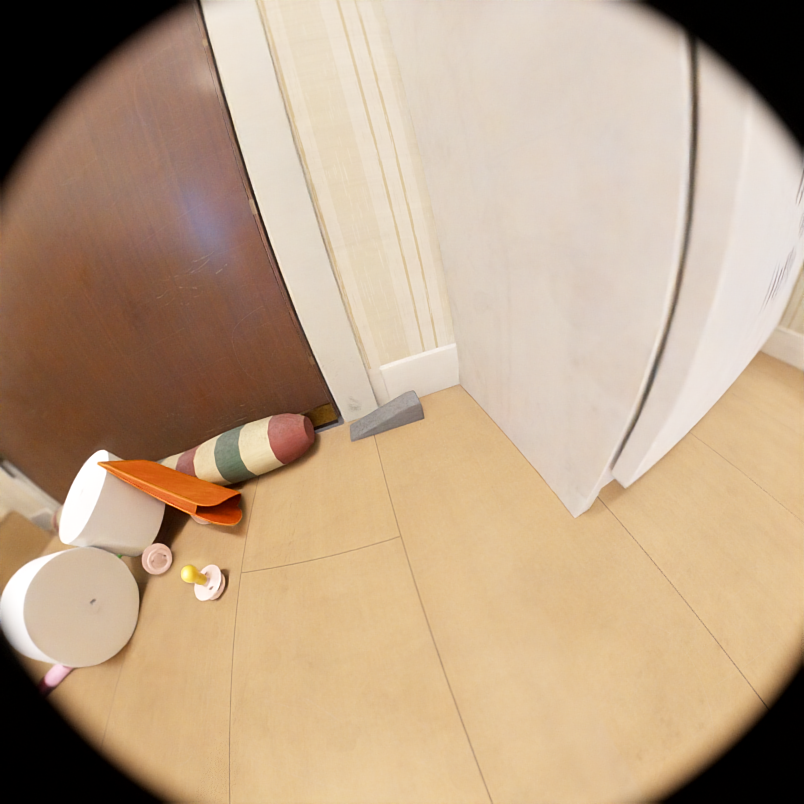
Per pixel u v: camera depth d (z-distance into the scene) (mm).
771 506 90
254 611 157
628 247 72
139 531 177
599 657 88
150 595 159
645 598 104
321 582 181
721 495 128
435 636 133
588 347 122
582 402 142
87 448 239
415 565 184
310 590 175
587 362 127
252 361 289
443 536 202
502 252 163
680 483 159
